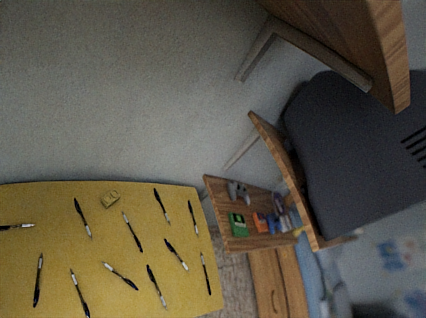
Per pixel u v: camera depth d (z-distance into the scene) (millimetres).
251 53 173
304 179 220
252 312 824
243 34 156
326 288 346
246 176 543
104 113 411
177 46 237
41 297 470
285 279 586
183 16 181
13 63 292
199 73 273
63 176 623
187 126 412
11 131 447
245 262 958
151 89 339
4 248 515
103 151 525
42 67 307
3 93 349
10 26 225
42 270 495
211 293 466
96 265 501
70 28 239
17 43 257
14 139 472
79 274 492
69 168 589
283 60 146
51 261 504
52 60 295
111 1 190
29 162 556
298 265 500
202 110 355
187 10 169
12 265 498
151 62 283
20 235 530
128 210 563
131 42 254
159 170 586
